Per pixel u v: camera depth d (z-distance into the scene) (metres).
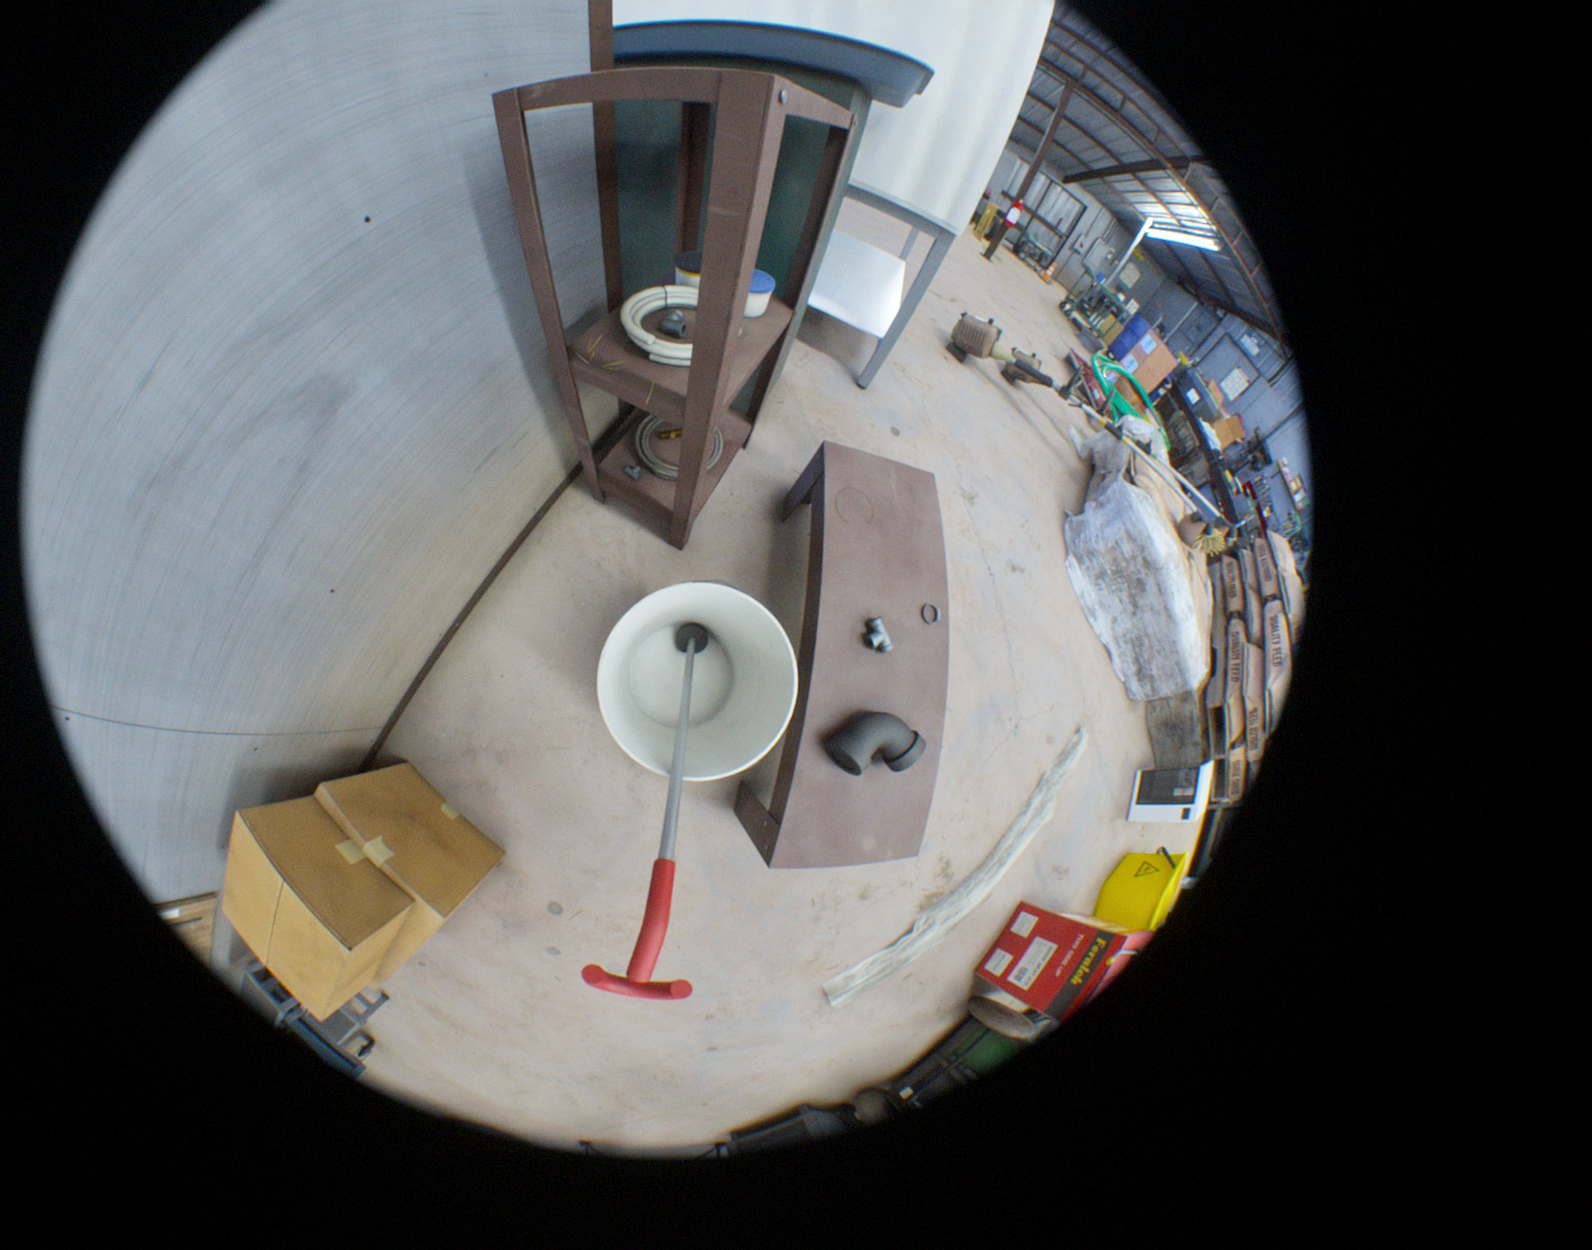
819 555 0.663
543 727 0.734
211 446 0.173
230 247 0.102
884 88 0.245
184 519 0.155
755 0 0.268
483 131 0.249
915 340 1.493
